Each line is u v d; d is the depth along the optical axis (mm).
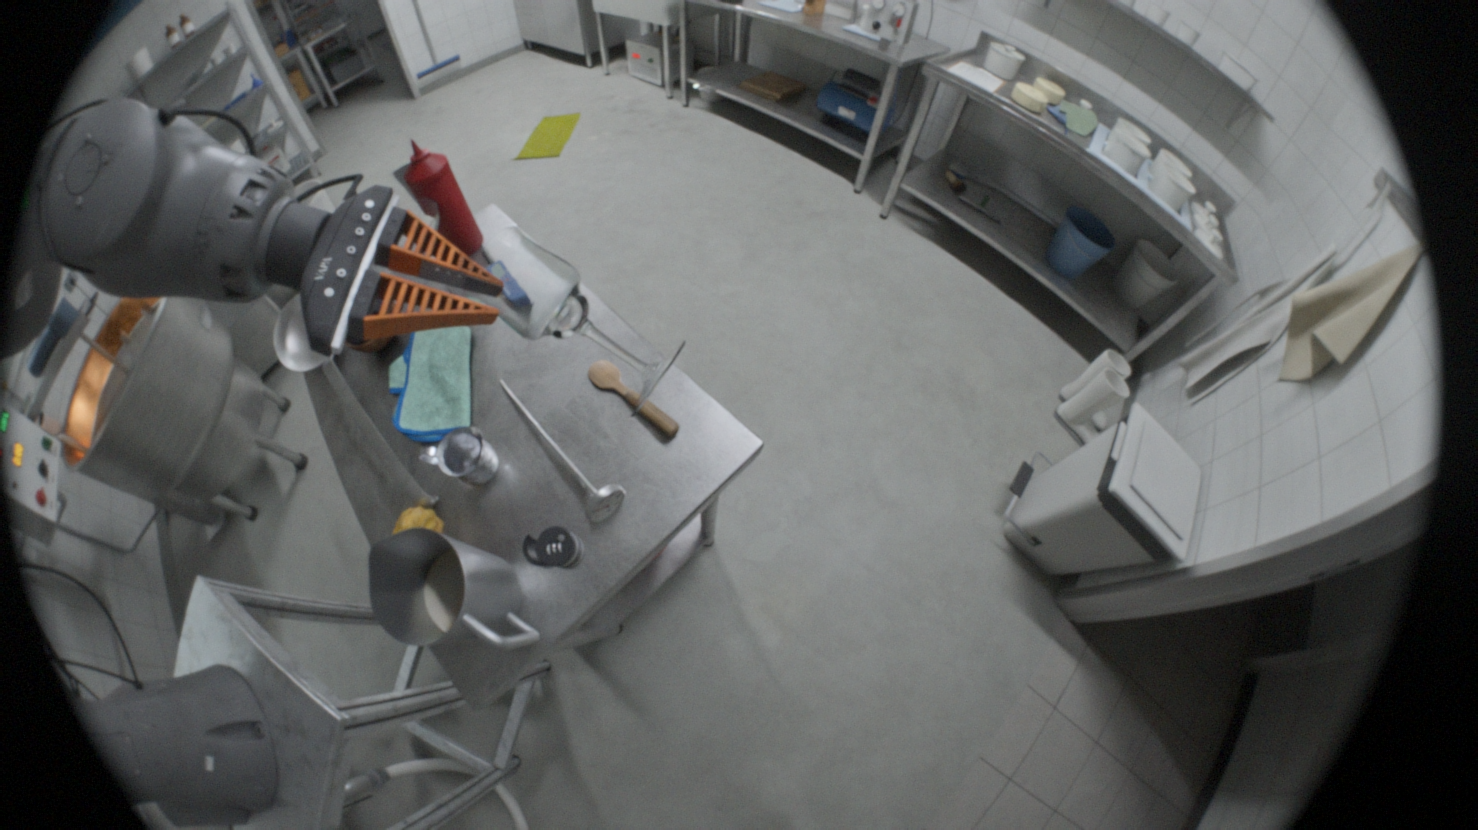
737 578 1274
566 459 511
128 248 96
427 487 505
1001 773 931
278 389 1520
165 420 666
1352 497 271
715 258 1906
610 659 1140
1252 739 612
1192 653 1025
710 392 1581
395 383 567
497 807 873
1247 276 978
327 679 984
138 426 569
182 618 902
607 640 1168
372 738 916
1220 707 860
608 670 1124
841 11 1834
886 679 1119
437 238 277
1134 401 1518
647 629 1190
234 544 1151
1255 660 861
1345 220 402
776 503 1392
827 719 1065
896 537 1339
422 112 2791
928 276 1913
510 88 2891
